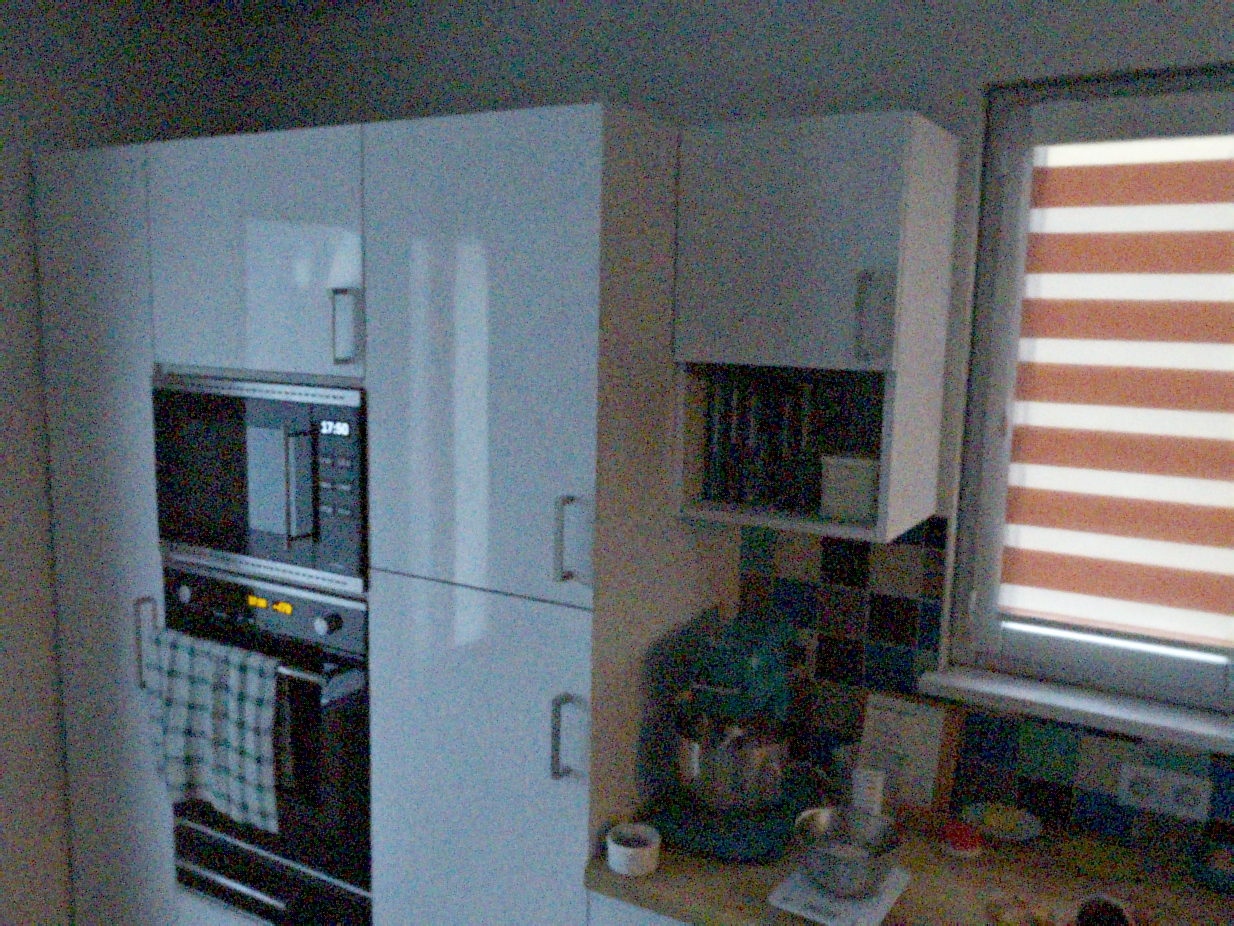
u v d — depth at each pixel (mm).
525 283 1737
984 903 1707
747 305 1810
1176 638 1857
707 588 2124
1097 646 1946
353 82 2653
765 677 1842
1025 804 2008
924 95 1957
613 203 1675
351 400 1949
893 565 2085
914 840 1905
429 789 1979
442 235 1812
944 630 2050
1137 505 1865
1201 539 1820
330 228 1942
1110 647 1934
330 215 1938
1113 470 1878
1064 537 1933
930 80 1948
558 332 1715
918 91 1962
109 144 2559
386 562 1967
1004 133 1917
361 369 1943
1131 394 1850
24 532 2468
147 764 2420
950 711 2021
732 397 1958
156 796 2417
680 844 1841
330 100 2698
